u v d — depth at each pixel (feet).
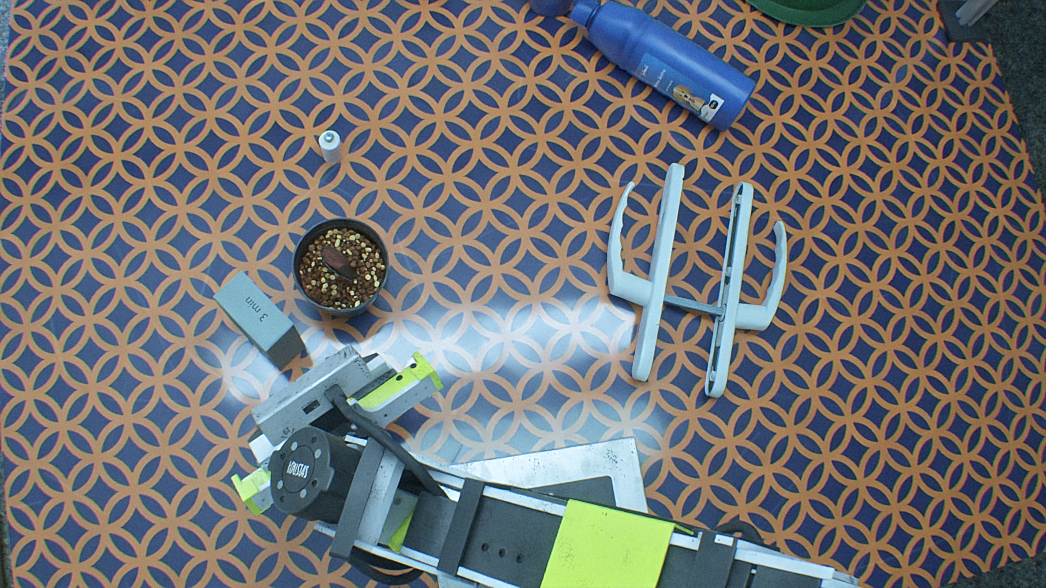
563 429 2.856
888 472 2.958
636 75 3.162
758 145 3.221
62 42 2.981
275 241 2.895
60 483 2.595
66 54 2.971
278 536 2.652
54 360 2.692
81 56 2.976
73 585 2.517
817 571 1.376
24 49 2.955
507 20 3.222
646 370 2.839
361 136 3.029
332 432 2.173
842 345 3.058
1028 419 3.084
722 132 3.215
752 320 2.940
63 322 2.728
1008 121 3.429
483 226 3.001
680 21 3.320
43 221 2.804
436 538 1.876
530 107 3.139
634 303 2.998
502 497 1.838
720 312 2.957
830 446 2.956
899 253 3.186
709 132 3.207
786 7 3.393
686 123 3.204
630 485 2.806
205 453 2.687
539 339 2.924
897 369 3.063
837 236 3.168
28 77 2.929
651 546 1.577
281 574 2.623
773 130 3.247
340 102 3.053
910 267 3.177
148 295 2.791
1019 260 3.257
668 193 3.011
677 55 2.993
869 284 3.135
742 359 2.996
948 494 2.965
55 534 2.550
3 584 4.511
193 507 2.638
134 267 2.808
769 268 3.097
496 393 2.859
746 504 2.866
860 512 2.908
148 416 2.691
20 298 2.727
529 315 2.941
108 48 2.997
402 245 2.947
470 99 3.118
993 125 3.410
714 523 2.837
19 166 2.841
